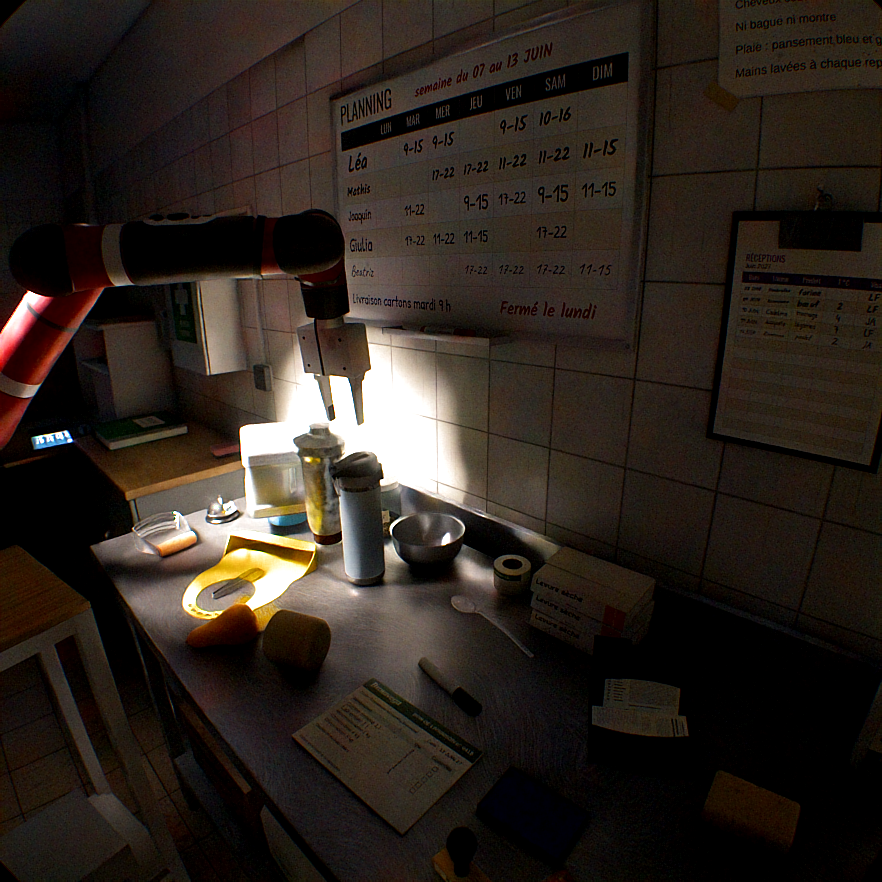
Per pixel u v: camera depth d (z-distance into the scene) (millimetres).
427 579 1040
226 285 1678
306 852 543
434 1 923
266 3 1280
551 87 807
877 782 557
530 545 1033
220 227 713
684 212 724
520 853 523
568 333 896
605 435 897
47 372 901
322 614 932
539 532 1049
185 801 1458
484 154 928
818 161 592
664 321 783
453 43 919
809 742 635
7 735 1606
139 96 2015
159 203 2057
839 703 684
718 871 486
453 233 1020
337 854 520
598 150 783
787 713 687
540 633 881
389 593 995
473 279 1012
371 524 979
